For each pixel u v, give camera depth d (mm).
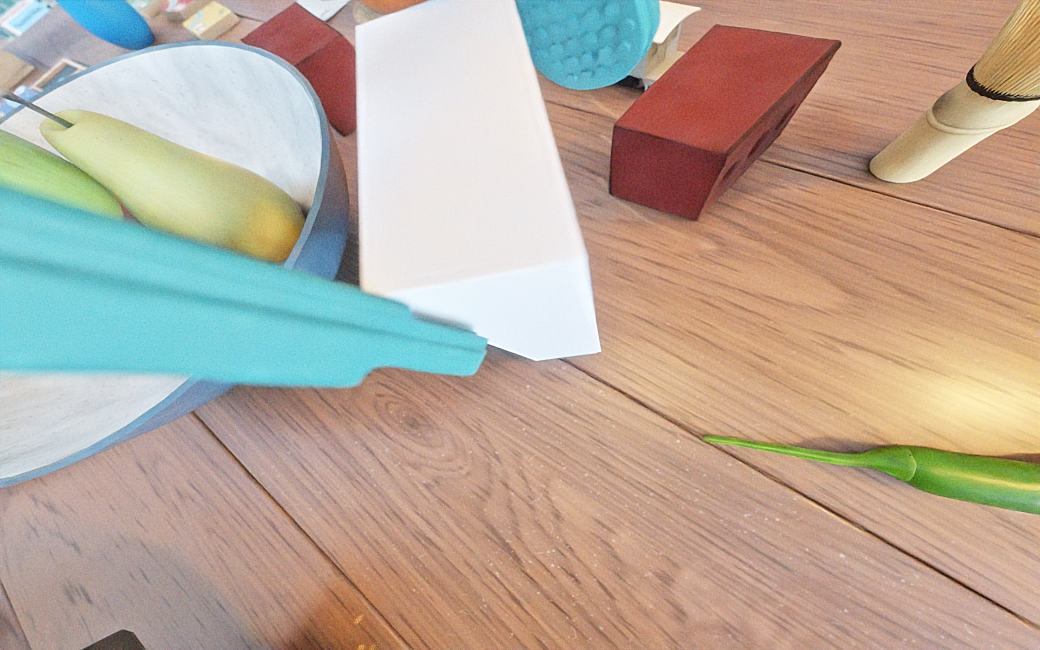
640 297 164
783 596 121
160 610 171
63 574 190
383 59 63
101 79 180
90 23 321
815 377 139
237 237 165
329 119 230
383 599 150
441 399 171
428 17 64
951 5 173
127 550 185
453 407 169
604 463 147
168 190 141
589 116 203
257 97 172
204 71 171
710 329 153
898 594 115
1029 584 109
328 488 171
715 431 141
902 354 135
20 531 205
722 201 169
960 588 113
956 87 119
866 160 160
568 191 191
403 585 150
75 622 179
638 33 67
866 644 113
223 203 153
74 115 122
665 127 129
